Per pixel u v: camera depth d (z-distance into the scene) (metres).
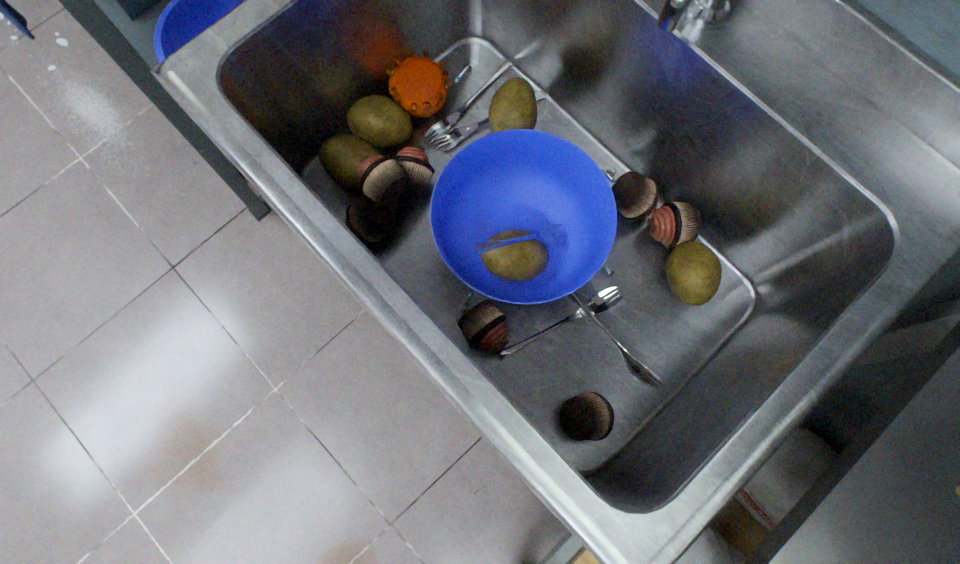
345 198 0.813
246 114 0.649
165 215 1.430
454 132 0.831
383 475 1.281
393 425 1.306
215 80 0.582
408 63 0.793
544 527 1.253
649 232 0.761
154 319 1.367
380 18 0.717
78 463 1.290
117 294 1.382
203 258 1.403
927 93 0.527
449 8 0.800
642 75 0.673
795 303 0.659
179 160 1.465
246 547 1.246
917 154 0.558
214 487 1.276
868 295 0.525
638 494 0.548
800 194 0.612
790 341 0.569
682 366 0.754
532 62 0.823
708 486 0.486
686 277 0.716
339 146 0.754
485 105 0.847
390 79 0.802
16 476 1.284
